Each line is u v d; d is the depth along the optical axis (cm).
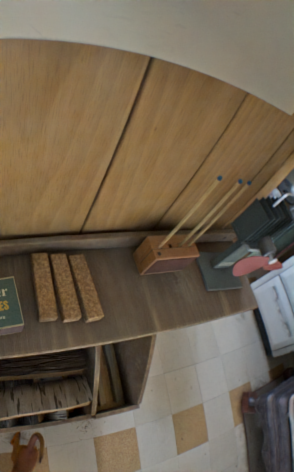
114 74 16.5
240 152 23.1
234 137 21.1
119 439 104.6
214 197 31.7
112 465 99.2
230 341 123.3
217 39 6.5
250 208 26.4
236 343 122.5
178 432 103.7
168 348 123.3
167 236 31.7
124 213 34.7
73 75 16.8
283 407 77.7
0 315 31.5
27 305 35.9
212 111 18.5
